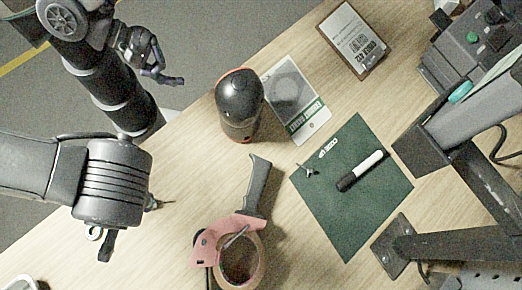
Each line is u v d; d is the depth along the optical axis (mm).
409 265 562
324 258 555
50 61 1616
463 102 256
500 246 325
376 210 585
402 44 700
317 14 709
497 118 232
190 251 544
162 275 530
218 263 486
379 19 716
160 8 1755
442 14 670
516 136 652
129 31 413
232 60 1689
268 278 540
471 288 483
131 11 1736
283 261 549
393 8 728
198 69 1659
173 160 589
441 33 668
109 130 1530
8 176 203
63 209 550
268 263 547
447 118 274
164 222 555
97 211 226
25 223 1381
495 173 306
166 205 564
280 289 536
